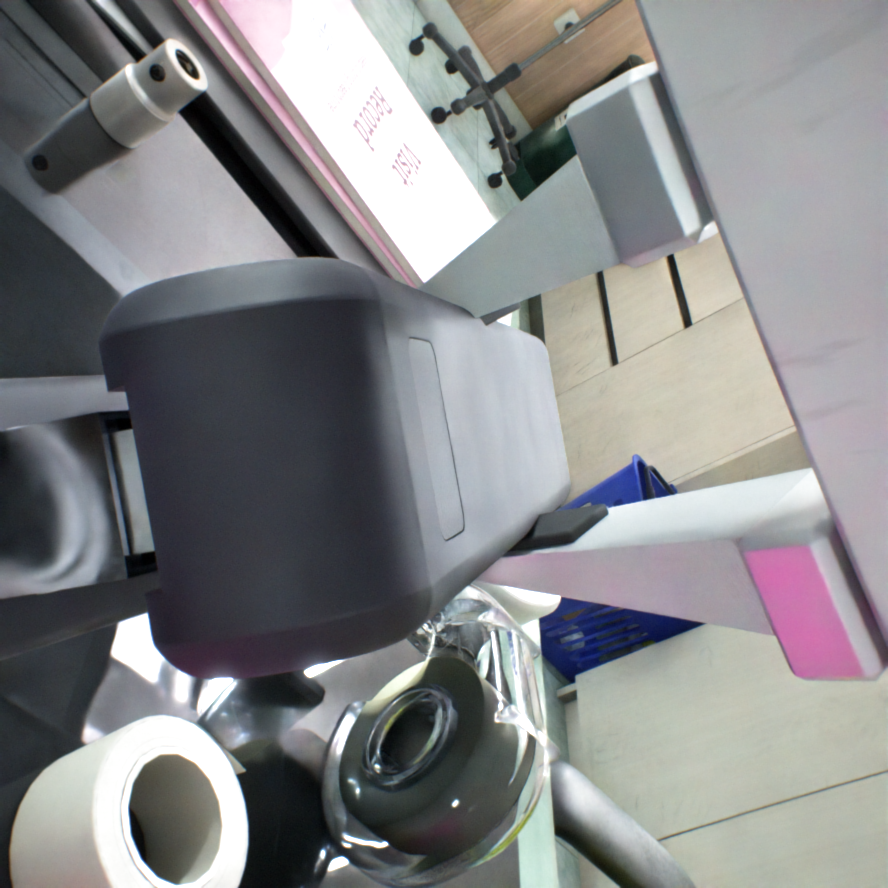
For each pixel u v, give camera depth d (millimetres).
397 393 104
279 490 95
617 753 2152
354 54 633
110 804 243
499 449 153
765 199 108
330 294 98
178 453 95
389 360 104
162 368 95
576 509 175
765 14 102
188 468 95
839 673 133
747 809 1921
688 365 2769
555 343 3207
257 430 95
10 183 352
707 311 2868
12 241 339
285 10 569
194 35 493
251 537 94
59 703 276
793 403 115
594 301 3227
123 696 294
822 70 100
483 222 707
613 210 127
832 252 106
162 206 421
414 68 3626
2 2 395
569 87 4189
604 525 168
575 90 4196
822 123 102
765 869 1840
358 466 98
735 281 2880
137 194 410
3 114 365
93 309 357
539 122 4278
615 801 2087
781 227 108
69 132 392
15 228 343
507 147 3731
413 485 104
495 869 411
